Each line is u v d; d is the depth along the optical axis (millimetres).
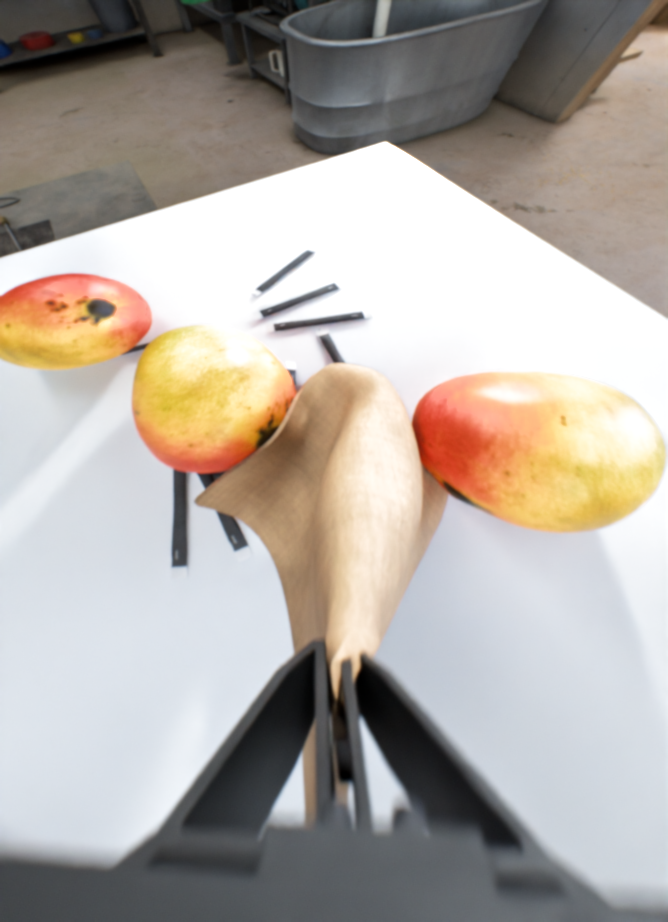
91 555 244
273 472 226
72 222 1627
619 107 1827
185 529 245
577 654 197
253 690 199
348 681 69
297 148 1845
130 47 2959
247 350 231
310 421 238
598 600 210
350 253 391
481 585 218
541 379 208
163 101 2302
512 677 194
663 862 158
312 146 1788
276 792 65
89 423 300
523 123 1812
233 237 421
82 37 2576
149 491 265
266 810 63
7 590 236
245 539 242
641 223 1345
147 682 205
